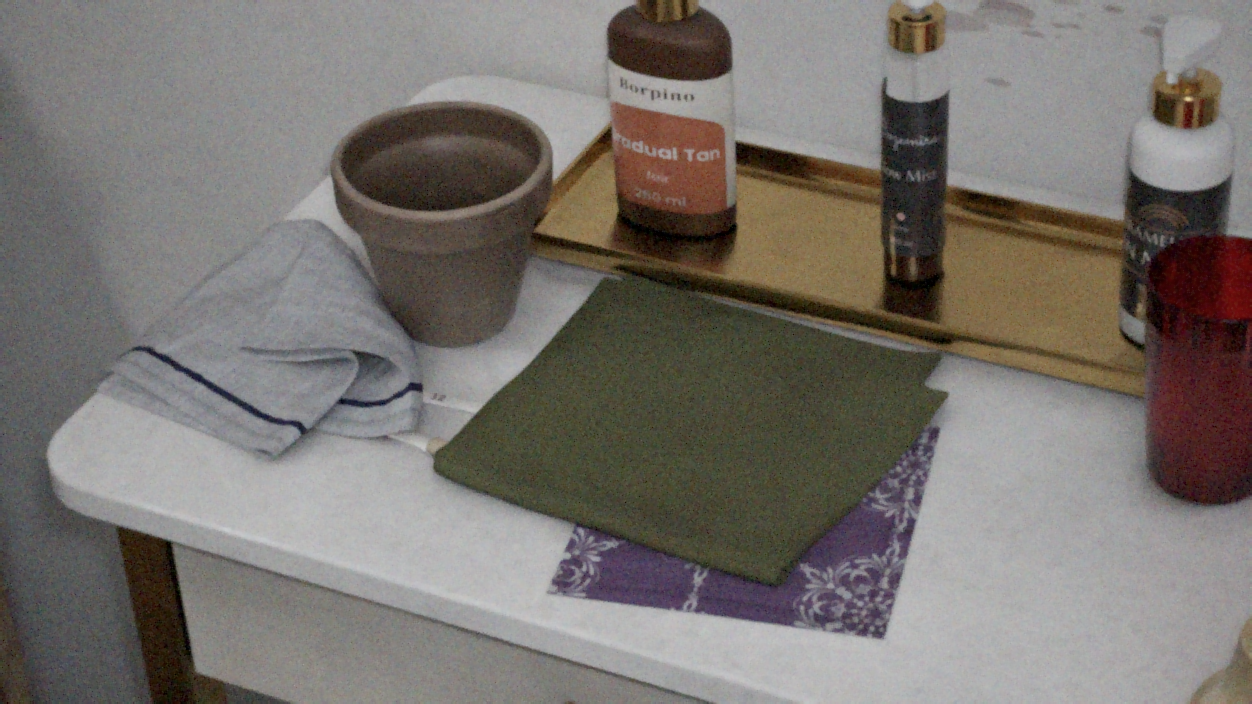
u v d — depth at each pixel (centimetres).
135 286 190.7
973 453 130.0
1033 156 150.4
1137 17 142.7
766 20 153.6
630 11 141.8
